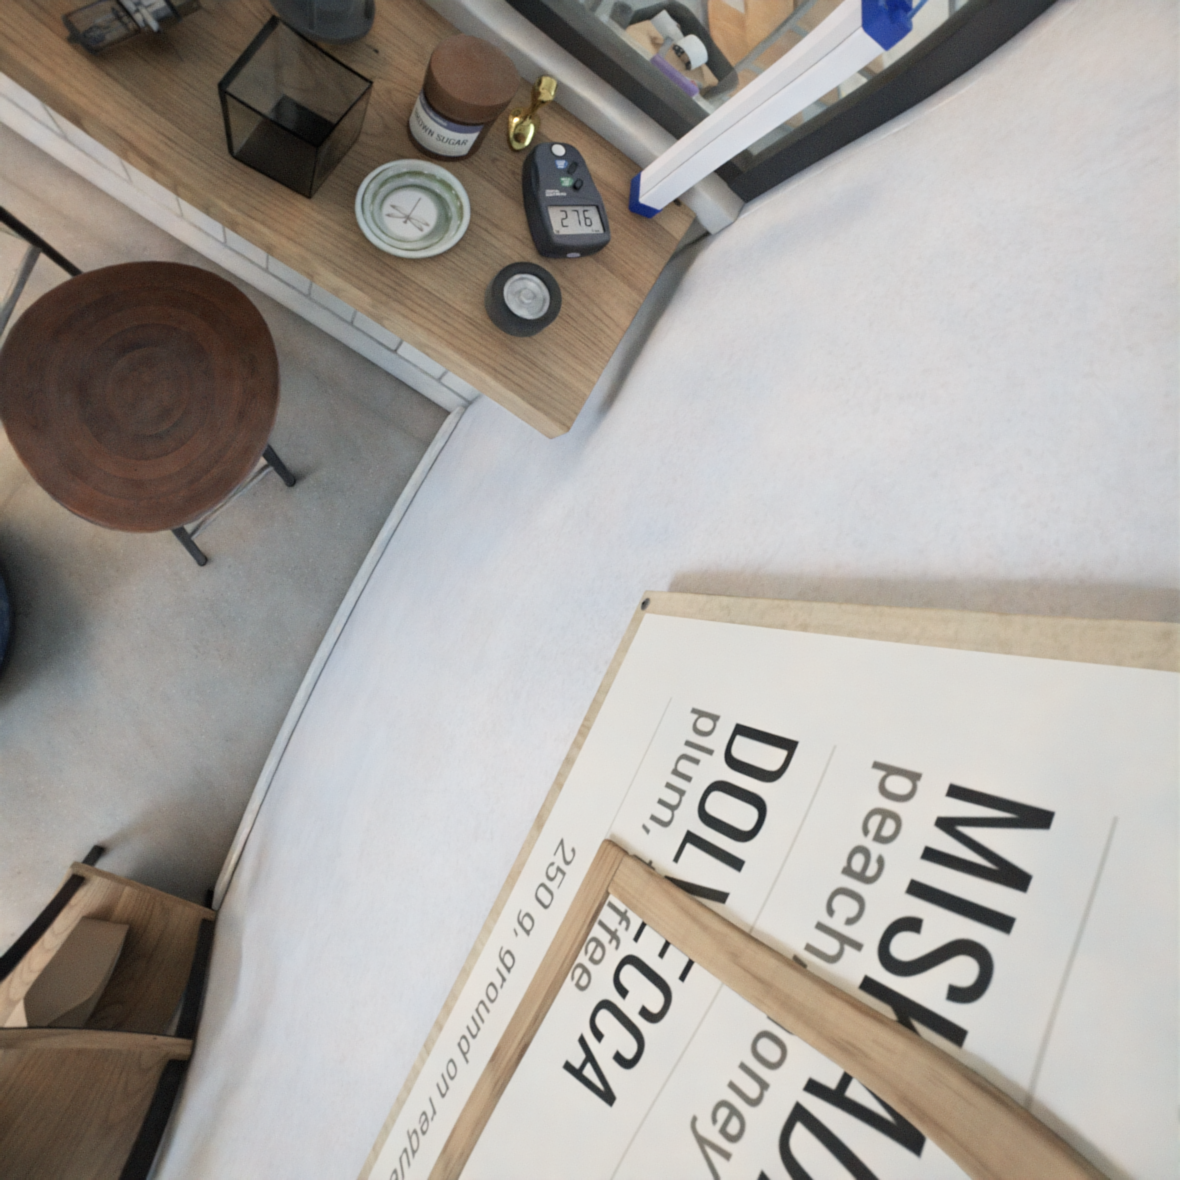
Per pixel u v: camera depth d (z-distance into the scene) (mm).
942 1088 107
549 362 531
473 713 485
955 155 323
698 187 571
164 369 595
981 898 128
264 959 661
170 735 1186
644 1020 187
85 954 891
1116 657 129
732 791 217
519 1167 185
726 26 1850
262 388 654
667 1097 161
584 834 271
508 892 294
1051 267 221
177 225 1078
